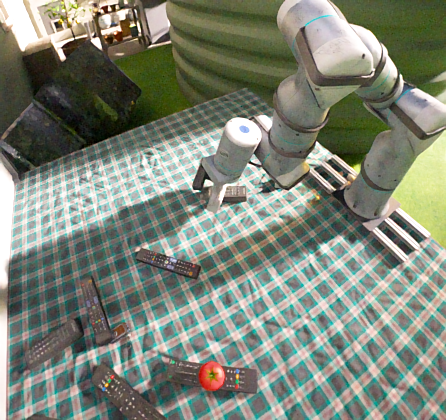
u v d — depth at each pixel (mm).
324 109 412
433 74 1498
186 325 594
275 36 1550
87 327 600
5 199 910
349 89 353
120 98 2165
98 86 1997
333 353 500
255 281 665
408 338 490
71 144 2069
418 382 424
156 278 700
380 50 411
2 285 668
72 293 674
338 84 338
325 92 354
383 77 441
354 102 1653
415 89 528
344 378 459
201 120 1253
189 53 2215
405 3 1167
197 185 790
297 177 630
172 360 519
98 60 2132
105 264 743
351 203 765
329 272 650
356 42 305
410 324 511
